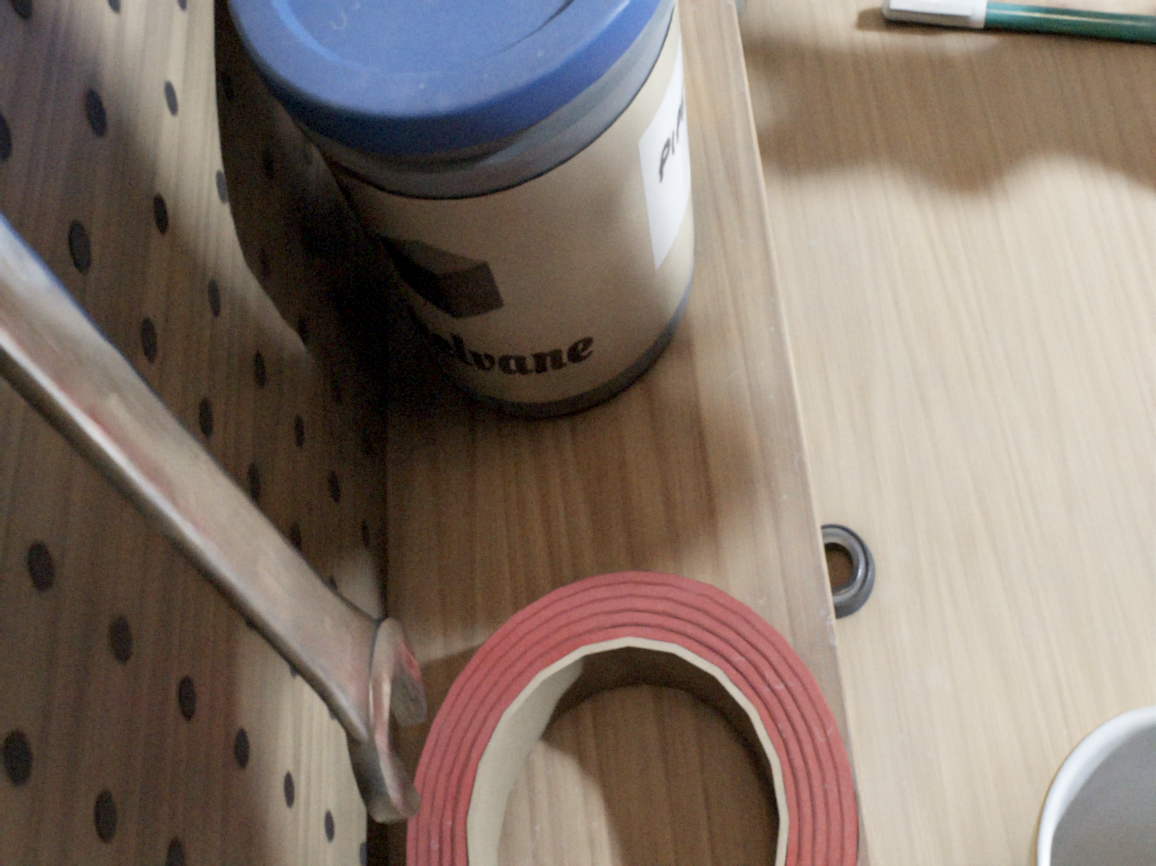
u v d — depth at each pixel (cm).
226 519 17.4
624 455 38.4
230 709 26.0
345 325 37.6
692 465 37.9
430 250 32.5
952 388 55.9
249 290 30.2
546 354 36.1
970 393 55.7
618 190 32.3
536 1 28.8
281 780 28.1
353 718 21.0
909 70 63.5
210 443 26.8
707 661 35.3
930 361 56.6
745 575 36.1
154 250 25.4
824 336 58.1
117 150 24.3
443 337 36.7
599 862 33.6
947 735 49.8
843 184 61.4
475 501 38.7
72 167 22.5
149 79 26.2
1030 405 54.9
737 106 43.1
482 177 29.9
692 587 33.7
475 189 30.2
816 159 62.2
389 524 38.9
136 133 25.3
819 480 55.2
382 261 35.5
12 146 20.6
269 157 32.8
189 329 26.5
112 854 20.7
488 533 38.1
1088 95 61.0
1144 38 61.1
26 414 20.0
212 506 17.0
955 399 55.7
